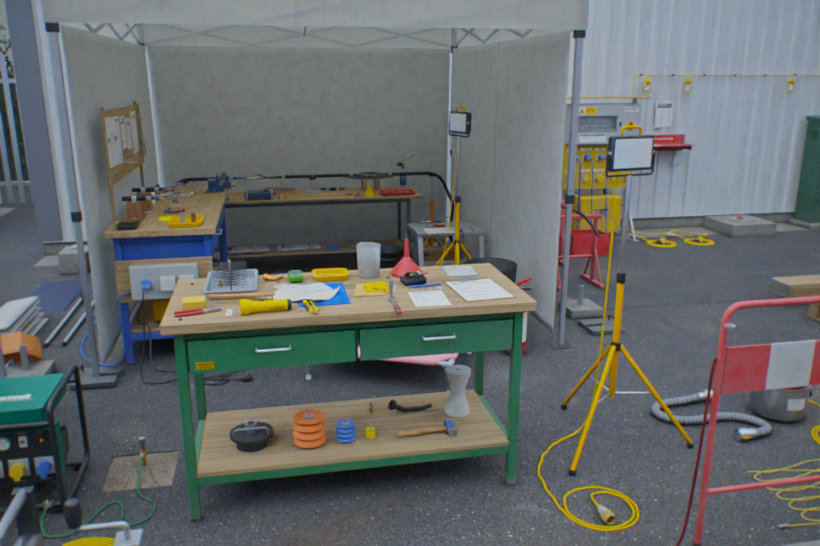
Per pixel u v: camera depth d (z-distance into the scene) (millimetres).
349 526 2928
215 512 3022
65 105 3881
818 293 5737
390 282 2971
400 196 6550
